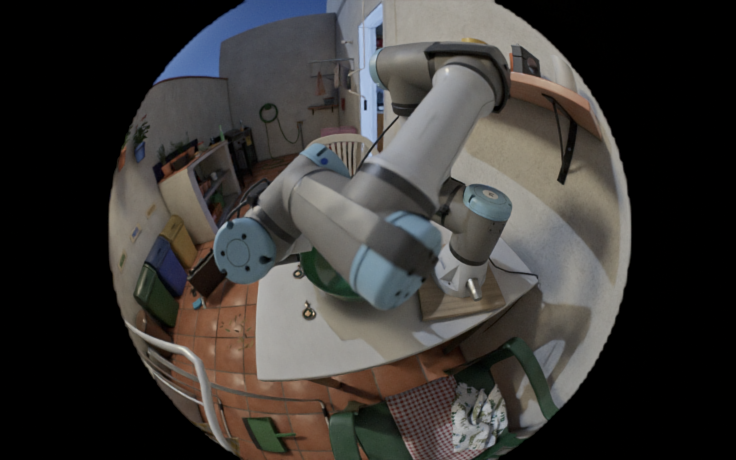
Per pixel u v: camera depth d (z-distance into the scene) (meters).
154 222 0.910
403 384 0.731
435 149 0.109
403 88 0.185
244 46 1.713
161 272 0.795
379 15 0.882
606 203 0.143
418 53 0.134
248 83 2.364
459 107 0.107
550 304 0.340
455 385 0.416
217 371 0.647
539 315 0.378
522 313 0.454
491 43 0.270
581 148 0.185
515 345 0.317
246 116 2.806
